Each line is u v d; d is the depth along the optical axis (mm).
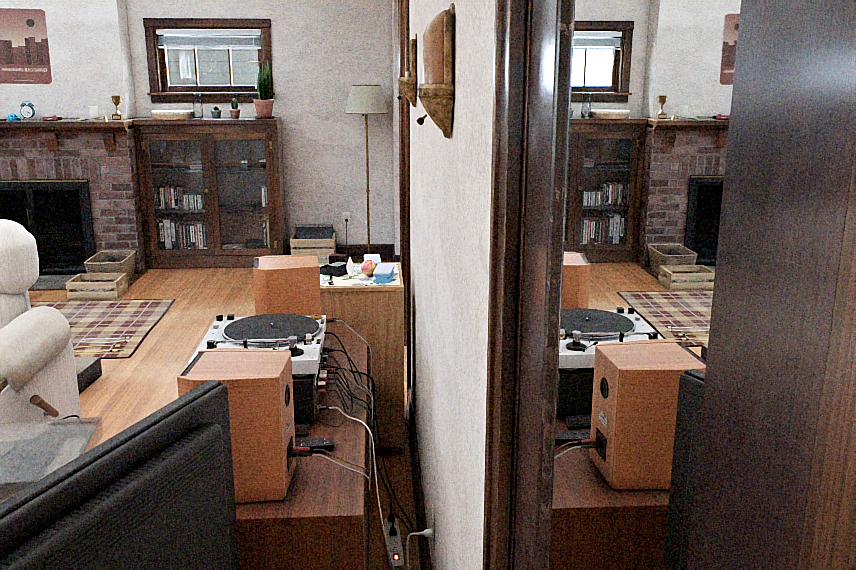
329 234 7017
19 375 3024
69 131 6305
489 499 1036
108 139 6304
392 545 2804
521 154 877
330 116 6906
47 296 5983
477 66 1246
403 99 4550
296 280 2887
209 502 1608
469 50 1346
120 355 4739
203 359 1969
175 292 6097
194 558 1577
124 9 6511
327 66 6799
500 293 931
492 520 1026
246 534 1874
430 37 1590
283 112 6872
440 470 2132
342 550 1901
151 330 5210
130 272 6452
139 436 1463
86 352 4778
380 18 6728
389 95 6894
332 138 6955
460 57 1487
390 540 2831
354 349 2989
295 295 2900
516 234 899
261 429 1881
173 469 1487
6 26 6302
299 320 2592
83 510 1304
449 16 1556
